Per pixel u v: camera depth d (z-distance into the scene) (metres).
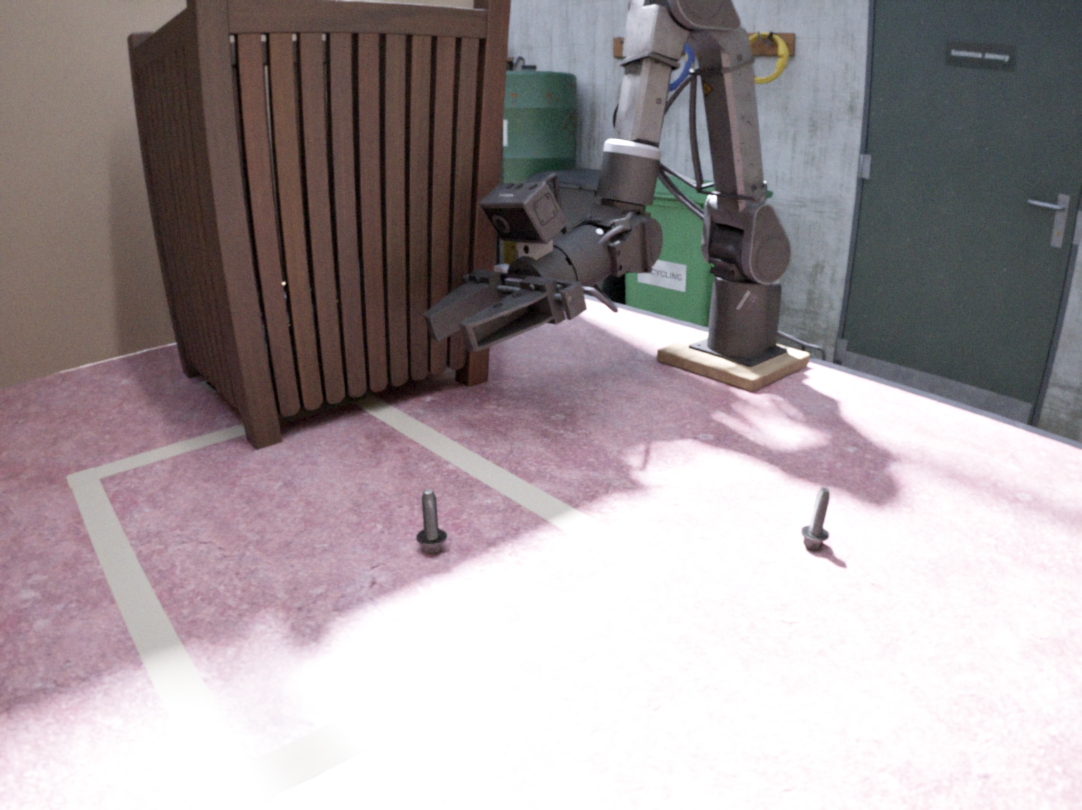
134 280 0.840
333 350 0.632
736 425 0.664
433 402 0.714
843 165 2.718
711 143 0.725
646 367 0.812
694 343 0.834
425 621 0.405
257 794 0.283
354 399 0.720
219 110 0.484
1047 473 0.559
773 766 0.301
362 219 0.604
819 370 0.809
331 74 0.534
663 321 0.990
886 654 0.367
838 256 2.859
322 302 0.608
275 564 0.453
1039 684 0.327
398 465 0.588
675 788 0.293
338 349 0.635
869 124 2.579
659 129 0.655
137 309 0.854
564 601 0.424
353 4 0.520
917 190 2.521
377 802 0.285
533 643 0.388
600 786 0.296
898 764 0.292
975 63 2.184
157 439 0.627
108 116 0.748
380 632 0.395
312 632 0.392
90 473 0.560
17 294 0.736
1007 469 0.569
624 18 3.248
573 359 0.837
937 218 2.495
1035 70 2.034
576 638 0.393
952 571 0.435
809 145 2.799
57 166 0.725
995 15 2.068
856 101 2.586
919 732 0.309
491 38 0.615
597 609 0.416
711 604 0.419
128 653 0.362
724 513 0.517
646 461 0.596
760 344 0.790
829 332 2.991
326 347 0.626
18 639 0.358
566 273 0.635
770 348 0.820
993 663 0.348
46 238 0.743
